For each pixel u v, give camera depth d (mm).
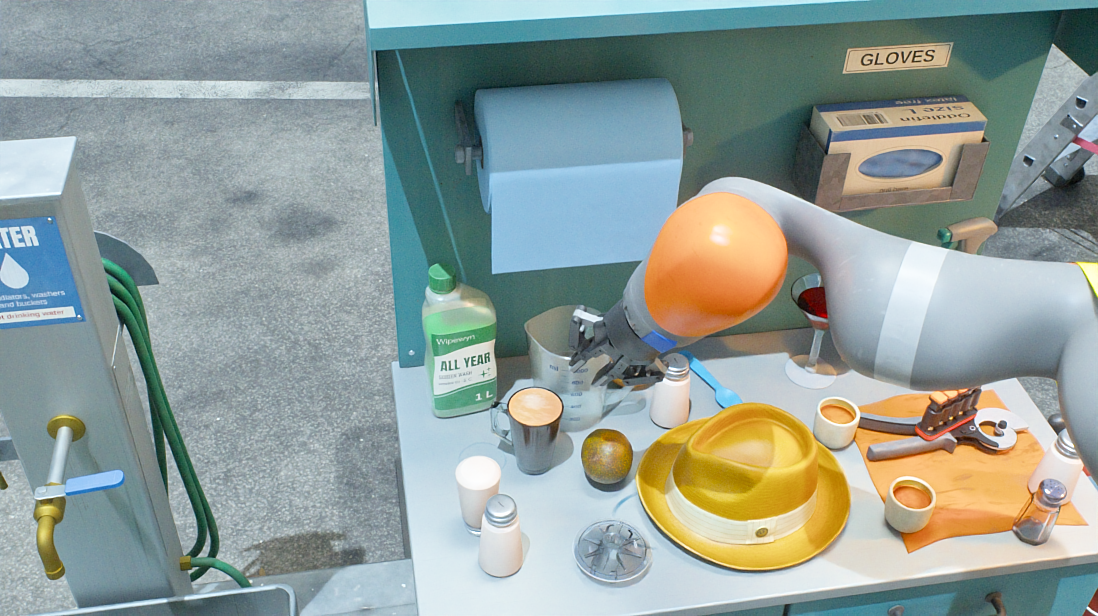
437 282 1498
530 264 1419
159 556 1823
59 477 1538
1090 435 935
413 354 1707
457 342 1549
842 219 1113
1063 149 3363
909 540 1484
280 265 3436
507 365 1732
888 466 1585
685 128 1406
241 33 4622
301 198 3715
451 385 1596
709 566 1447
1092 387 937
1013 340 1015
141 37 4578
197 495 1960
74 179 1475
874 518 1513
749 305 1083
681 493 1483
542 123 1329
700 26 1195
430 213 1552
